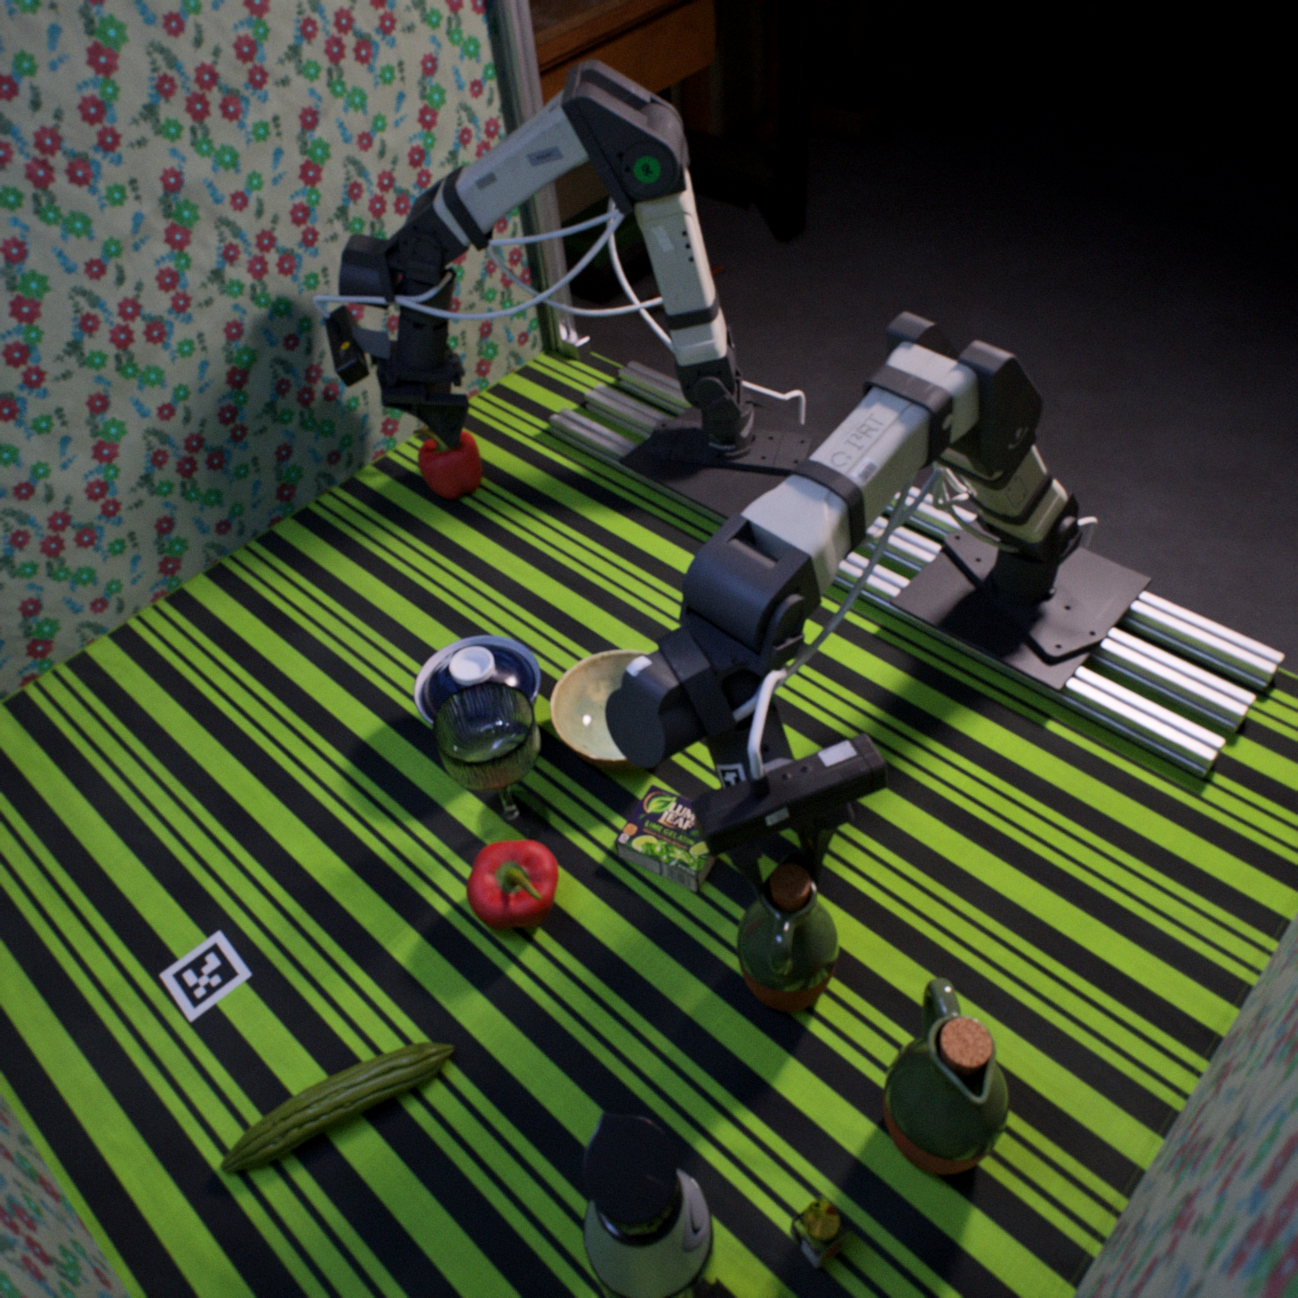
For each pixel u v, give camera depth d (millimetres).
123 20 976
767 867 980
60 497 1145
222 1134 864
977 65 4069
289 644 1228
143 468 1199
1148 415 2590
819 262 3206
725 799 676
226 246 1148
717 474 1304
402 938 966
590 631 1198
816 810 679
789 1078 853
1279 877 929
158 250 1097
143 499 1217
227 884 1021
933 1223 776
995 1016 871
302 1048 906
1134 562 2270
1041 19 4039
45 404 1087
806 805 672
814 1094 843
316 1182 833
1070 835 974
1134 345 2785
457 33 1231
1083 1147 800
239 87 1080
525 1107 857
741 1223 787
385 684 1173
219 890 1017
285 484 1352
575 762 1079
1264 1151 398
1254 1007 760
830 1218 731
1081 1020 863
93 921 1007
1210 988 870
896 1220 779
